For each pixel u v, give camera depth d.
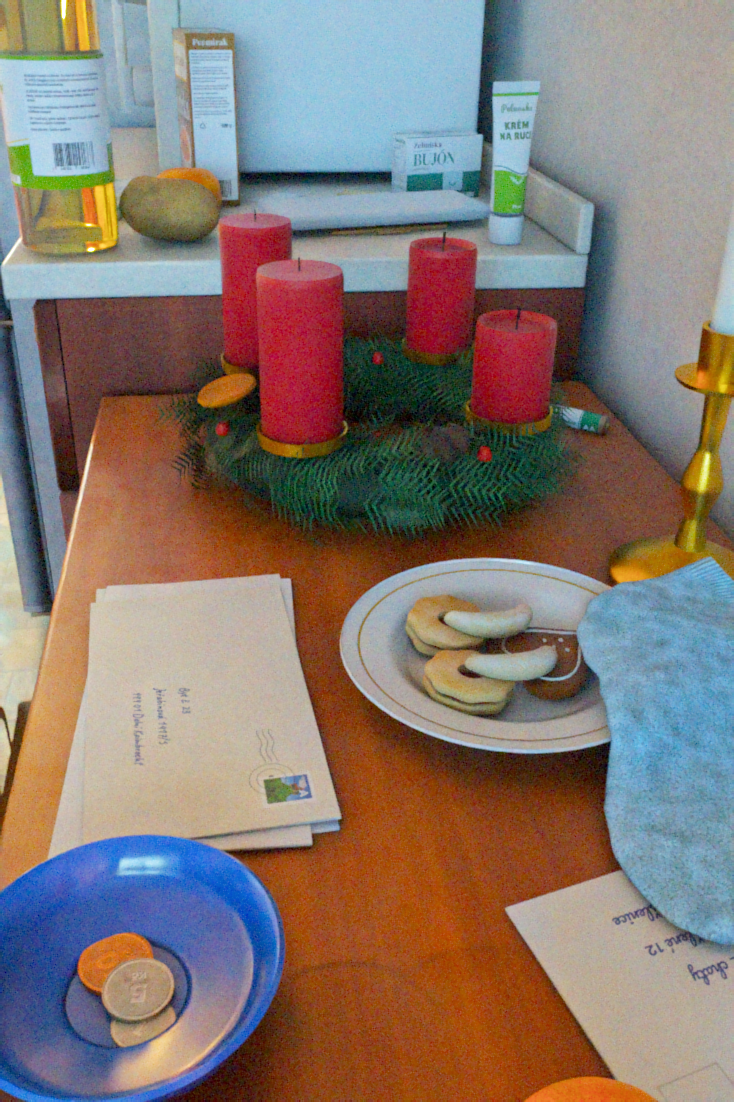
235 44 1.016
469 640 0.496
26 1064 0.306
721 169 0.655
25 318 1.601
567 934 0.361
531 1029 0.331
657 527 0.637
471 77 1.062
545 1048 0.325
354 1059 0.320
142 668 0.490
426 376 0.761
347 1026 0.330
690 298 0.708
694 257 0.699
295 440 0.595
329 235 0.881
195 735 0.448
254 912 0.347
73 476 0.870
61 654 0.507
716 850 0.386
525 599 0.540
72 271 0.786
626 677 0.454
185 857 0.366
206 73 0.921
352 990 0.342
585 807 0.420
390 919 0.368
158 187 0.815
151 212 0.816
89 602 0.549
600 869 0.391
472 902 0.376
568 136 0.931
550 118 0.977
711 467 0.541
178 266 0.795
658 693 0.445
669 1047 0.323
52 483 1.742
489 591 0.543
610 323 0.856
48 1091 0.297
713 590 0.537
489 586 0.544
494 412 0.630
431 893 0.379
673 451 0.749
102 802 0.411
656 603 0.510
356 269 0.816
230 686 0.479
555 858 0.396
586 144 0.887
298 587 0.567
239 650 0.505
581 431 0.770
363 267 0.817
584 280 0.849
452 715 0.448
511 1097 0.310
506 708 0.469
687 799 0.410
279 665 0.494
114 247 0.829
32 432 1.693
